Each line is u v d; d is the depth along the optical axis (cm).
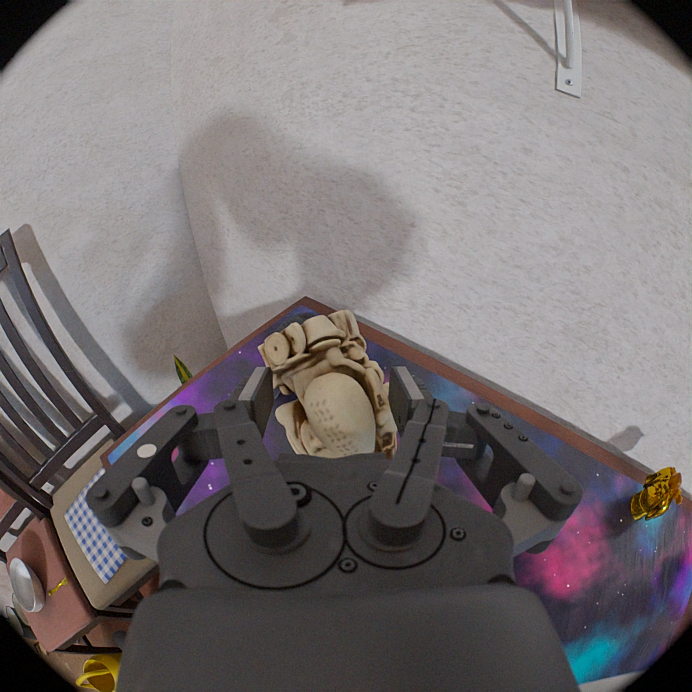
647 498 16.9
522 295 29.1
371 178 32.5
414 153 27.2
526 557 19.4
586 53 8.0
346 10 17.0
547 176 19.9
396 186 31.2
